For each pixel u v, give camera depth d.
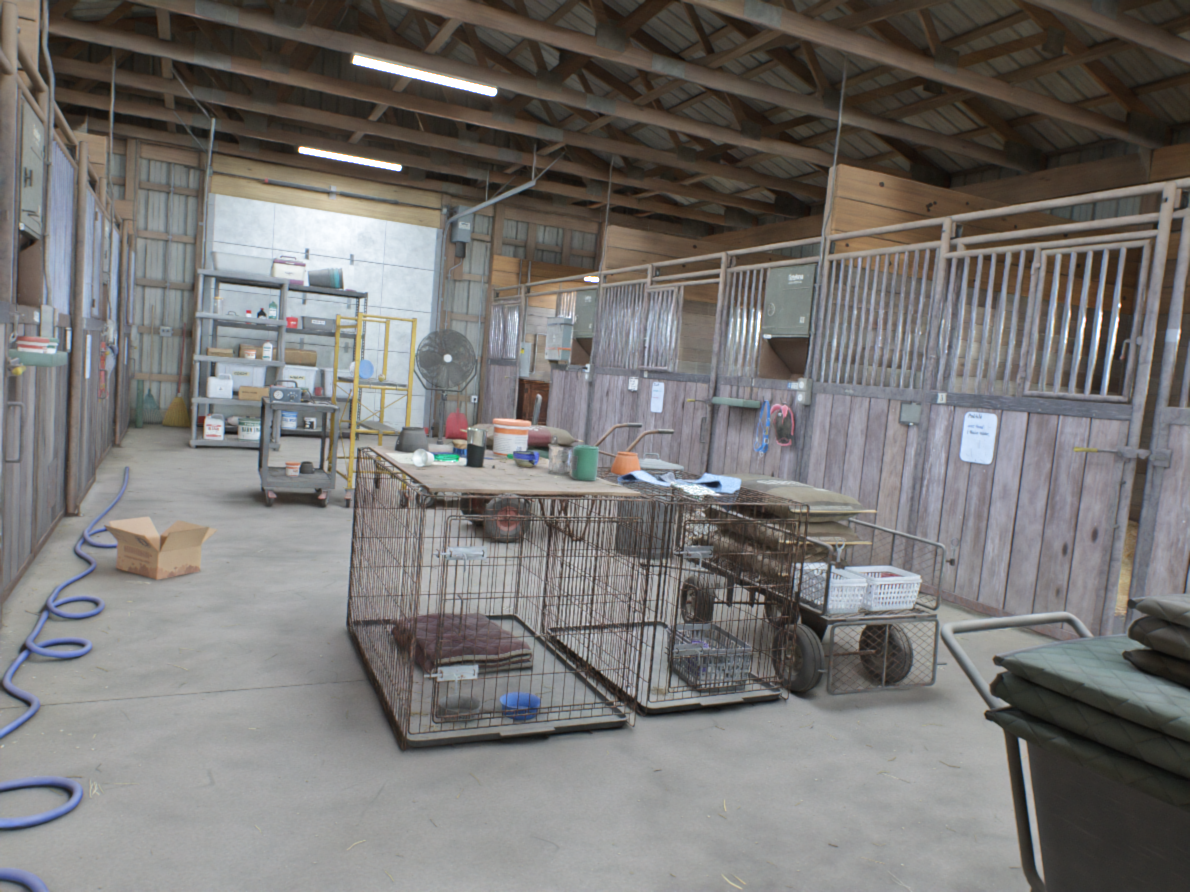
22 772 2.208
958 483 4.862
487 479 2.761
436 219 12.277
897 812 2.403
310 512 6.040
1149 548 3.943
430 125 12.258
